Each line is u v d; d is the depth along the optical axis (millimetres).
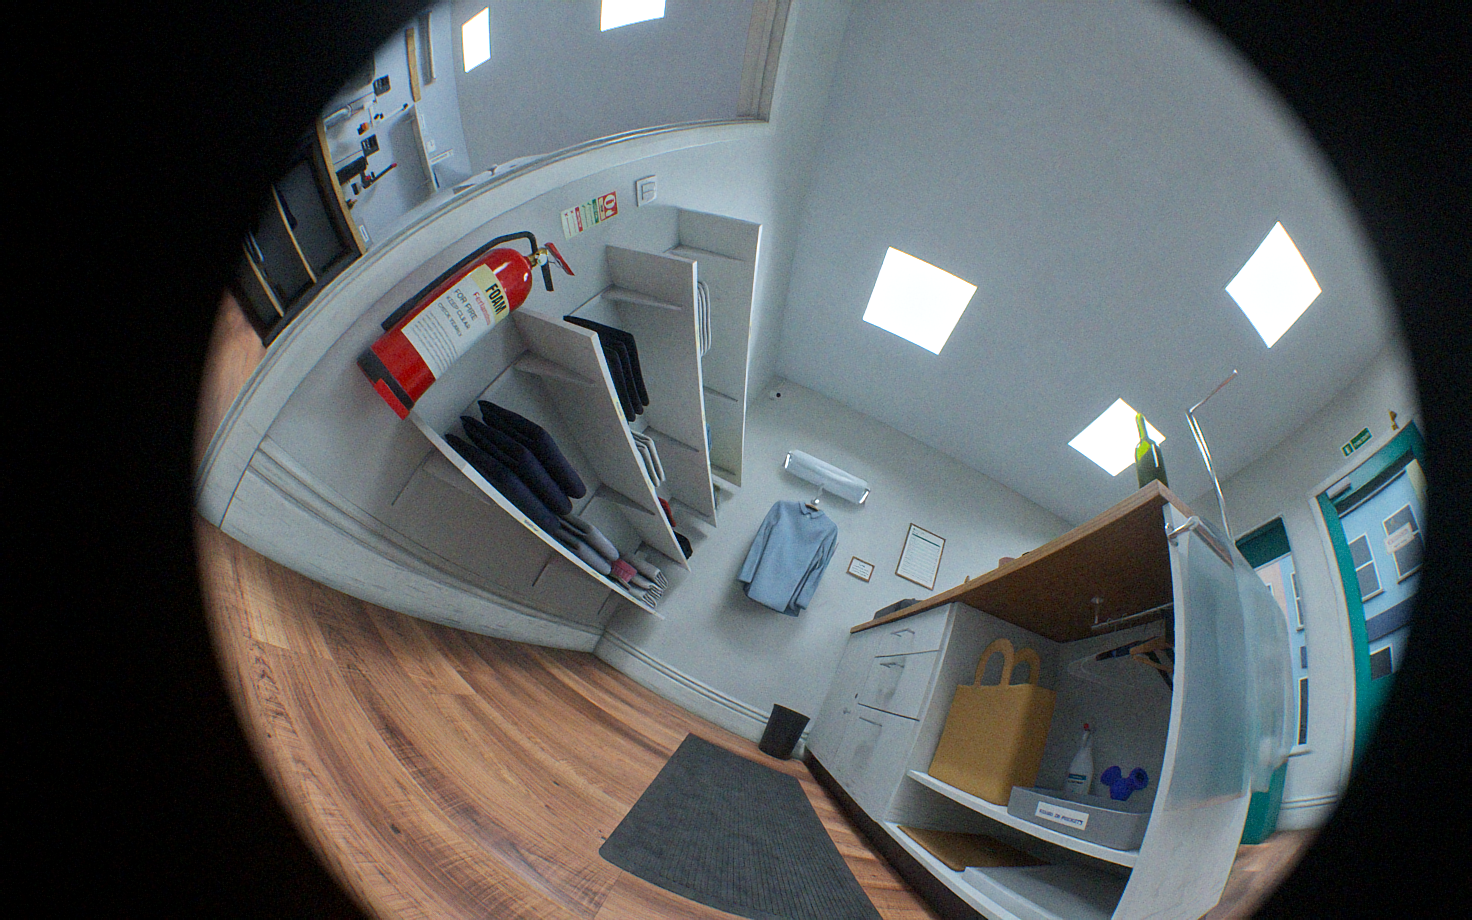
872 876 523
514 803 285
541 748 501
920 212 1569
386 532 429
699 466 1649
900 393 2753
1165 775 207
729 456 2181
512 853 187
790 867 487
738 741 1581
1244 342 972
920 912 368
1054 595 831
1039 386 2121
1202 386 1368
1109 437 2091
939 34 668
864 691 1427
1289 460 997
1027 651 844
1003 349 2048
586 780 496
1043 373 2029
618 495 1348
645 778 665
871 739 1090
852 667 1776
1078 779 563
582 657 1529
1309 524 751
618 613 1950
